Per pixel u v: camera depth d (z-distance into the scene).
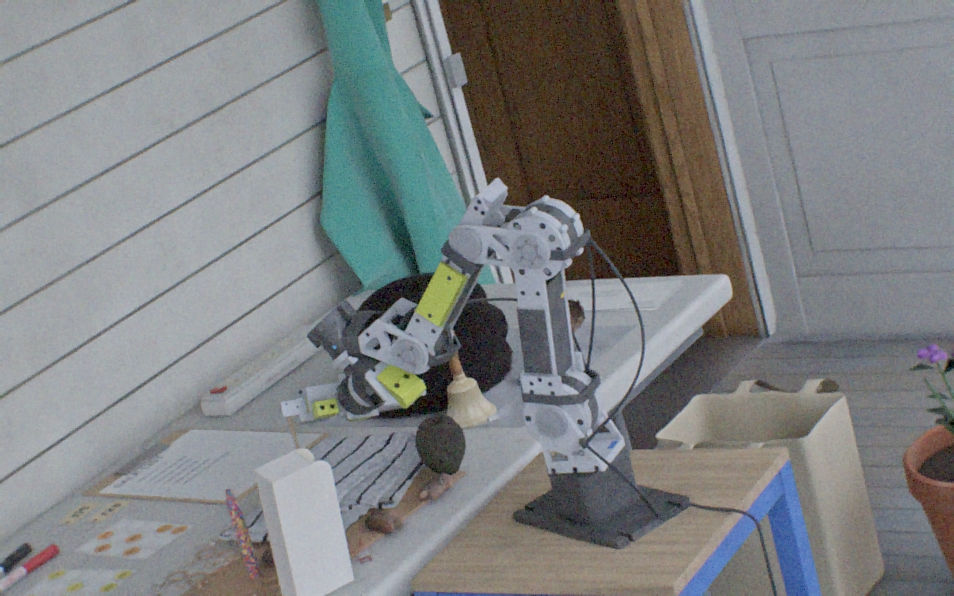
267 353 3.732
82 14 3.567
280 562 2.845
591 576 2.698
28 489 3.444
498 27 5.898
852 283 5.159
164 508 3.295
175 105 3.737
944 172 4.915
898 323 5.135
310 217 4.017
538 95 5.920
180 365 3.729
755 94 5.102
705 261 5.361
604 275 6.042
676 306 3.535
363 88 3.965
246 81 3.885
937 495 3.785
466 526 2.929
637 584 2.647
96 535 3.265
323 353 3.765
